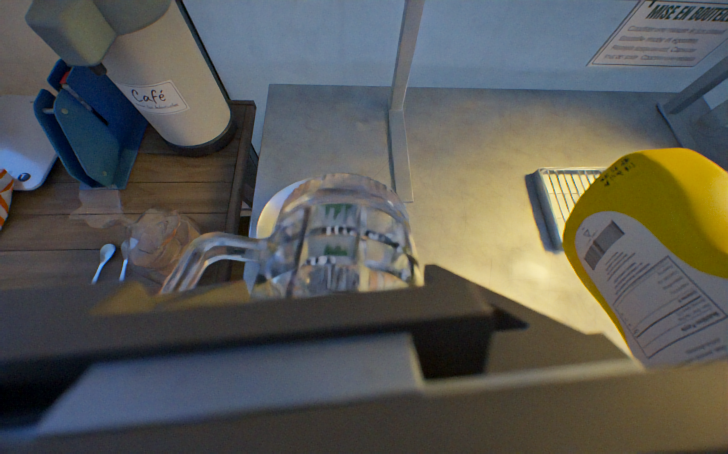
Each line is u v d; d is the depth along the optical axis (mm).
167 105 441
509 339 63
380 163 503
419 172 500
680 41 442
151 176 533
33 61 614
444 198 482
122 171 528
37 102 421
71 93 464
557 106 584
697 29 425
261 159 491
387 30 587
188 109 462
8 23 543
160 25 365
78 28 295
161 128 487
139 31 351
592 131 563
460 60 655
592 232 173
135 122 574
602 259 168
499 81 708
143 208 508
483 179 502
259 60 629
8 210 482
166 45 382
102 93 501
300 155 499
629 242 150
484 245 452
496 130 549
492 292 79
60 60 456
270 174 481
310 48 614
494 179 504
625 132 567
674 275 128
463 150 525
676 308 127
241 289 89
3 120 542
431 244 448
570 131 559
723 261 113
